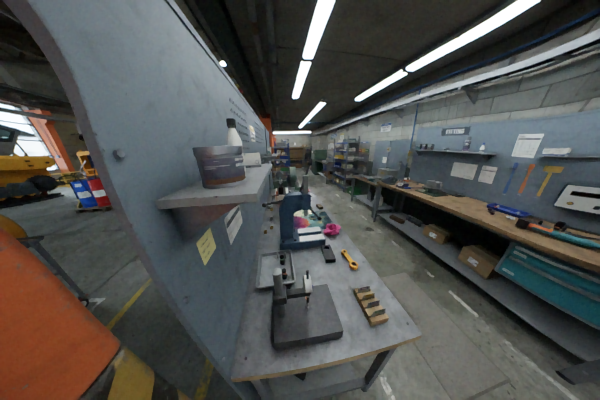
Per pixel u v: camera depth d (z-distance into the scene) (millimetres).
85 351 141
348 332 501
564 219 962
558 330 826
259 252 945
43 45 102
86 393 142
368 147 3909
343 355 435
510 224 1044
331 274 763
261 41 1445
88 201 3635
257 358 432
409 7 987
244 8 1021
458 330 1032
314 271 786
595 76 837
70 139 9341
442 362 861
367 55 1726
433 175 2184
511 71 1029
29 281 112
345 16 1134
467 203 1515
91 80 126
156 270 208
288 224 952
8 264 105
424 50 1520
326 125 7279
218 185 274
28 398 112
